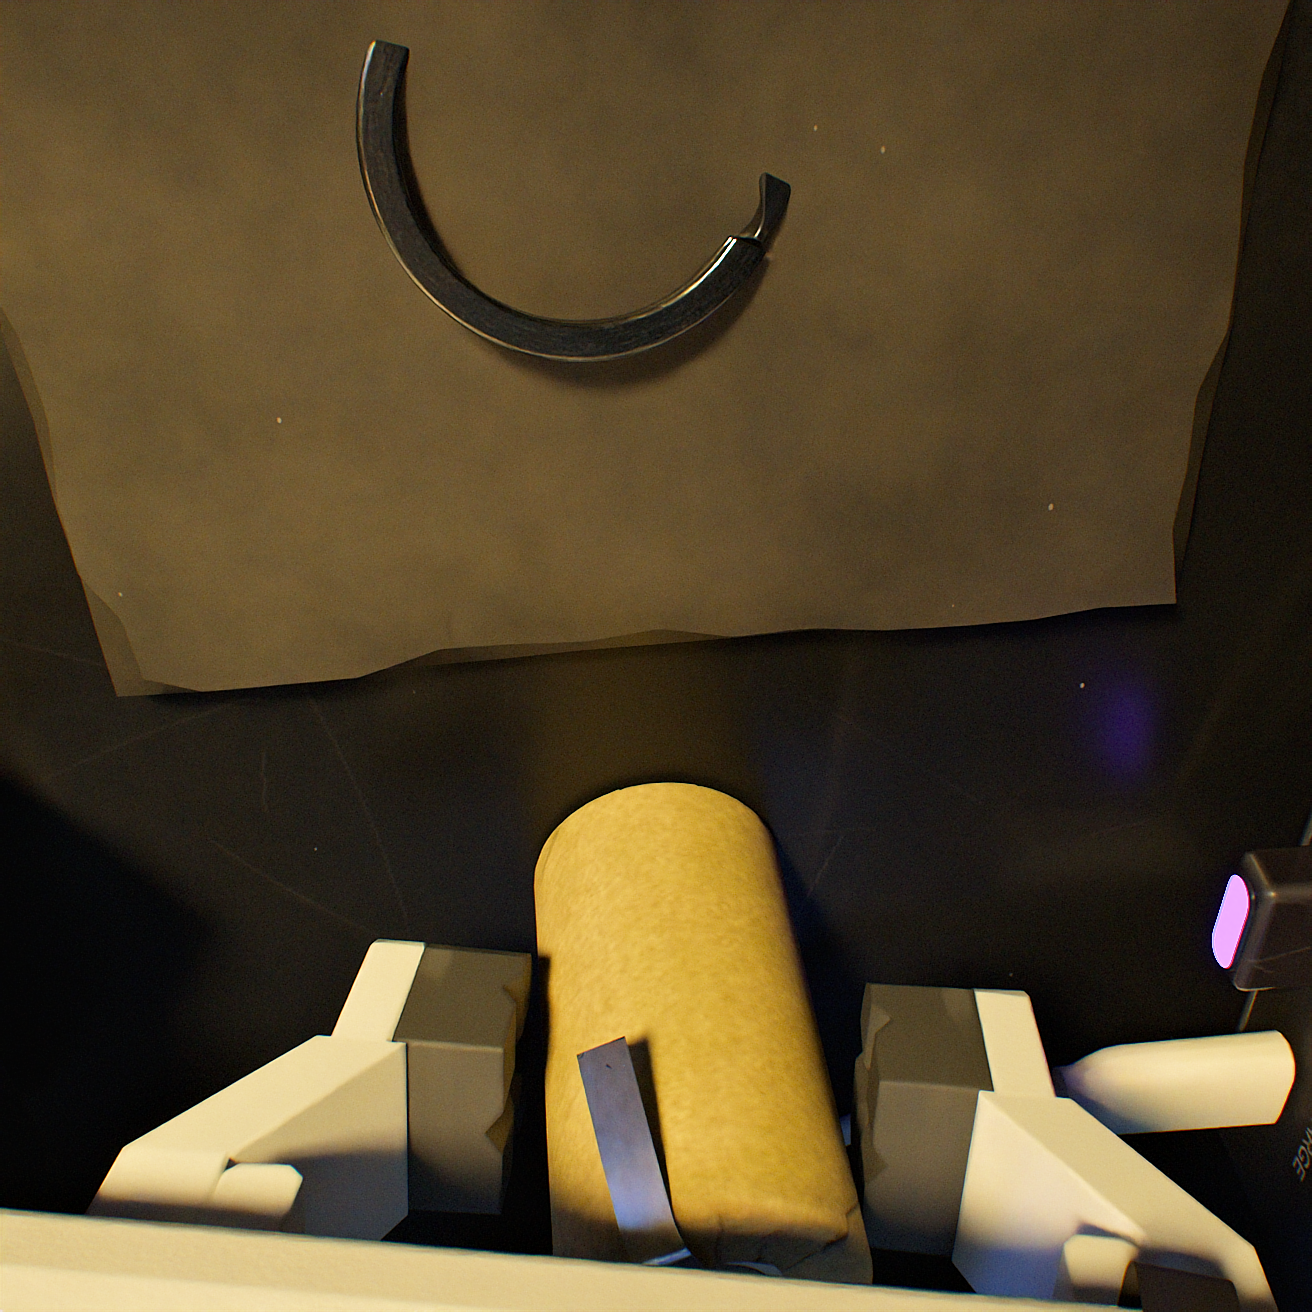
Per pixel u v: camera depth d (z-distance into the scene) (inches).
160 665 5.35
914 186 4.59
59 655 5.58
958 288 4.80
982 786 6.45
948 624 5.60
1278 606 6.04
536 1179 7.74
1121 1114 6.70
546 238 4.58
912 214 4.64
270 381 4.74
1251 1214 8.62
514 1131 5.73
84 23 4.08
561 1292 3.69
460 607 5.33
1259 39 4.46
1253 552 5.87
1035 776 6.45
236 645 5.32
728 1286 3.76
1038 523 5.36
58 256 4.45
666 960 5.46
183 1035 6.84
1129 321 4.94
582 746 6.09
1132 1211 4.48
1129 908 7.00
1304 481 5.70
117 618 5.25
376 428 4.88
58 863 6.17
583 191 4.51
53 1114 7.07
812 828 6.49
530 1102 7.37
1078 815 6.61
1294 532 5.83
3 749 5.81
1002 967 7.15
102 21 4.08
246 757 5.95
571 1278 3.75
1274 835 6.81
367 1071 4.94
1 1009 6.63
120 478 4.91
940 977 7.15
